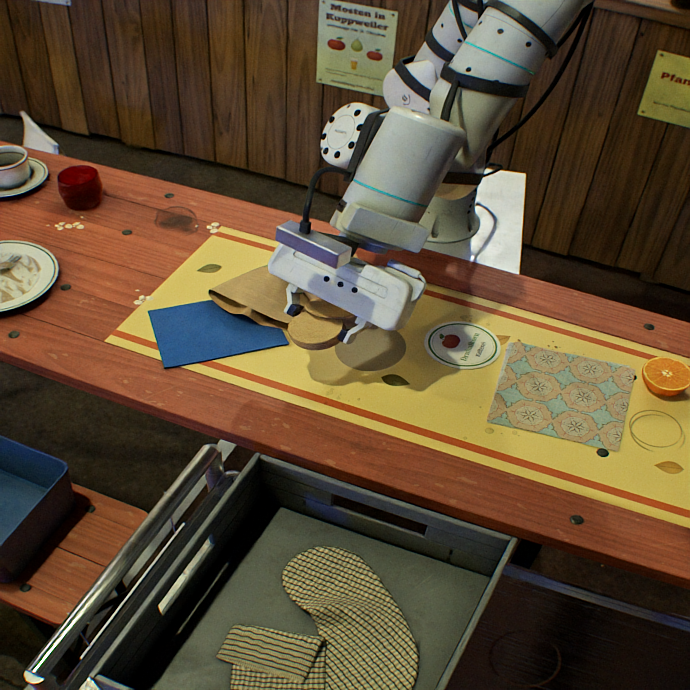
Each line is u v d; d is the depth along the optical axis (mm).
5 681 1598
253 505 1064
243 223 1485
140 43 2560
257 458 1004
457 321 1329
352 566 1017
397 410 1200
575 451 1159
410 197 1067
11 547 1218
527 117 1264
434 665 932
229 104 2621
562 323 1338
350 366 1256
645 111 2107
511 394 1226
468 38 1135
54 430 2066
